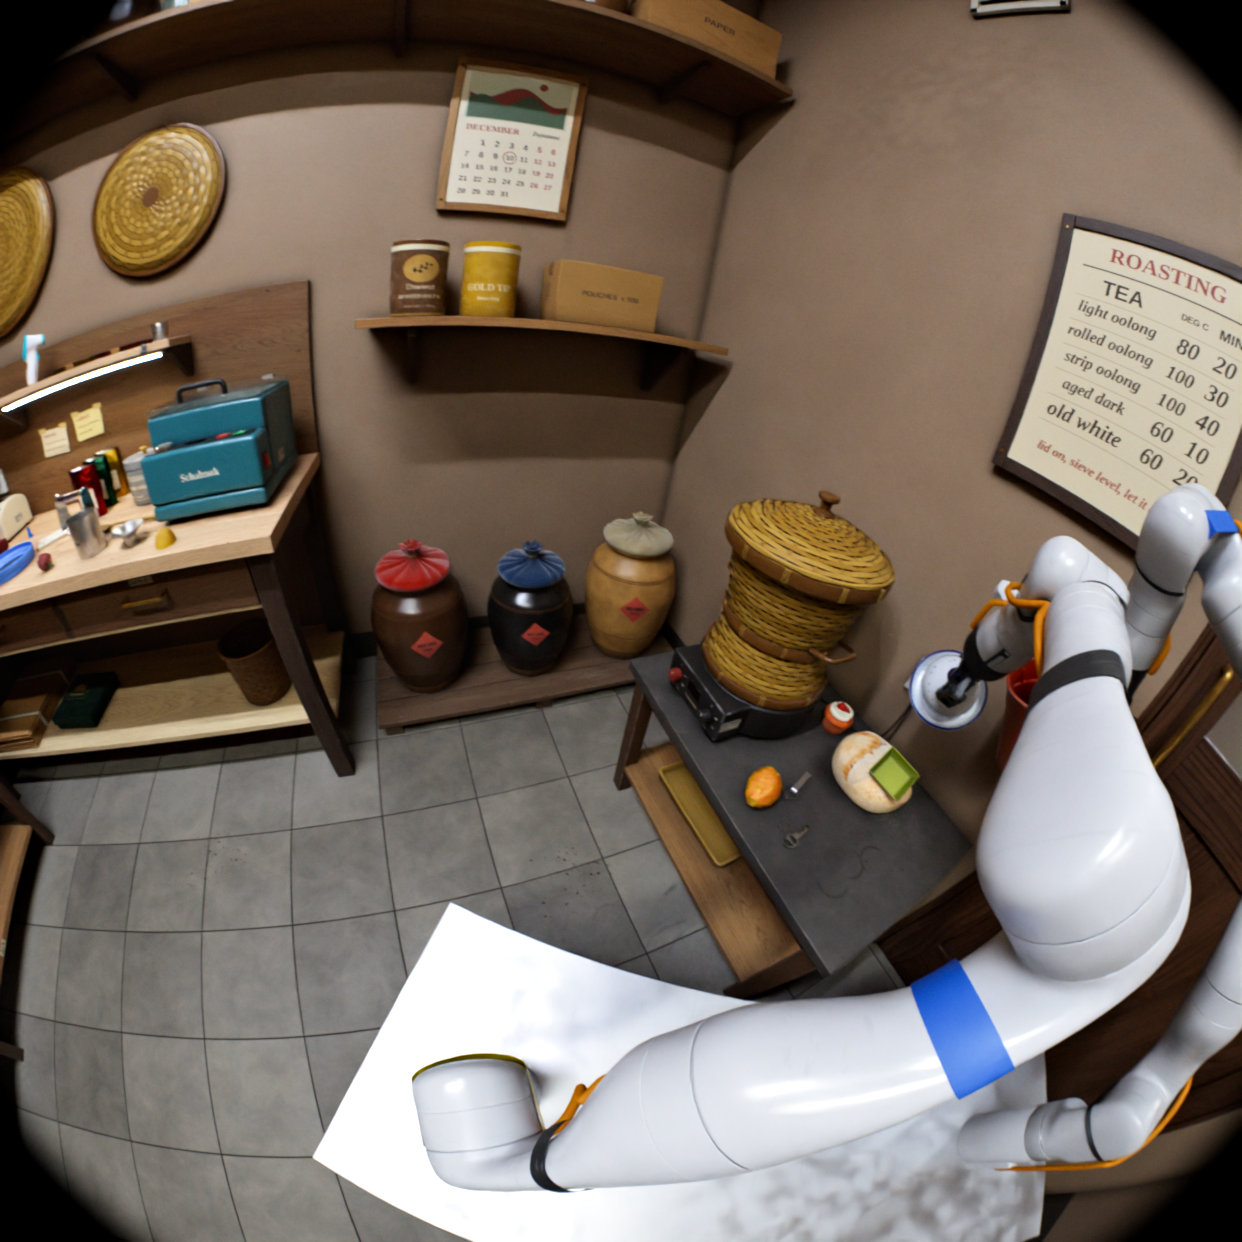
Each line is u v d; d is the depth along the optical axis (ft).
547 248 3.435
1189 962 0.784
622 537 4.916
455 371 3.875
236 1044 1.673
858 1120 0.317
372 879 3.221
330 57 1.342
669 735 3.355
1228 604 0.526
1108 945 0.244
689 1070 0.463
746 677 2.869
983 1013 0.347
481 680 5.121
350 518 4.281
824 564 2.229
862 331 2.763
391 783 4.049
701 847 3.606
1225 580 0.534
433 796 4.047
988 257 1.686
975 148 1.349
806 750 3.054
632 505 5.745
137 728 2.867
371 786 3.964
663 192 3.383
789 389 3.607
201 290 2.211
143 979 1.647
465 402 4.115
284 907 2.748
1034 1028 0.284
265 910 2.659
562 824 4.079
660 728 5.274
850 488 3.247
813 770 2.908
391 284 2.735
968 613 2.478
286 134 1.701
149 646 3.721
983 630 1.414
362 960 2.632
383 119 2.011
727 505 4.744
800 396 3.512
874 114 1.800
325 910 2.865
